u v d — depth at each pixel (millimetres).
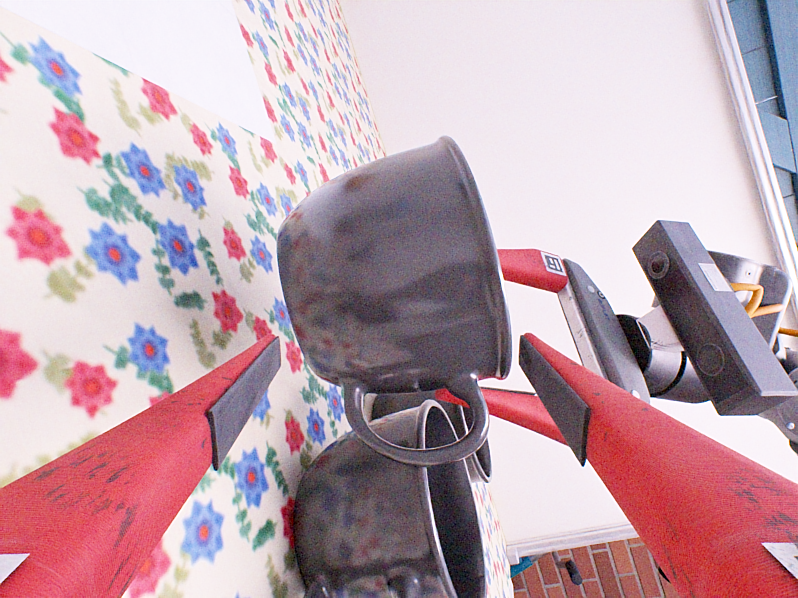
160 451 83
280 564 232
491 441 875
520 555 861
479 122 833
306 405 303
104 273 182
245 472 227
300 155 428
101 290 178
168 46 271
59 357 155
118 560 67
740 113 741
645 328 304
